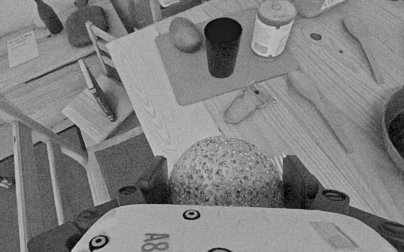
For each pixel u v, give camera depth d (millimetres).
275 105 506
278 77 538
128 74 603
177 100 542
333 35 573
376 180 411
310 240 70
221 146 144
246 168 136
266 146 467
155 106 546
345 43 557
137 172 736
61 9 1362
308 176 121
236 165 137
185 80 565
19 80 1107
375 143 441
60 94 1282
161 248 70
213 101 532
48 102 1291
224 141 148
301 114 488
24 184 500
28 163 547
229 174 135
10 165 1381
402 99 427
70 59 1128
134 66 613
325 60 543
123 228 84
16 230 1196
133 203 114
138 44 649
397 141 390
